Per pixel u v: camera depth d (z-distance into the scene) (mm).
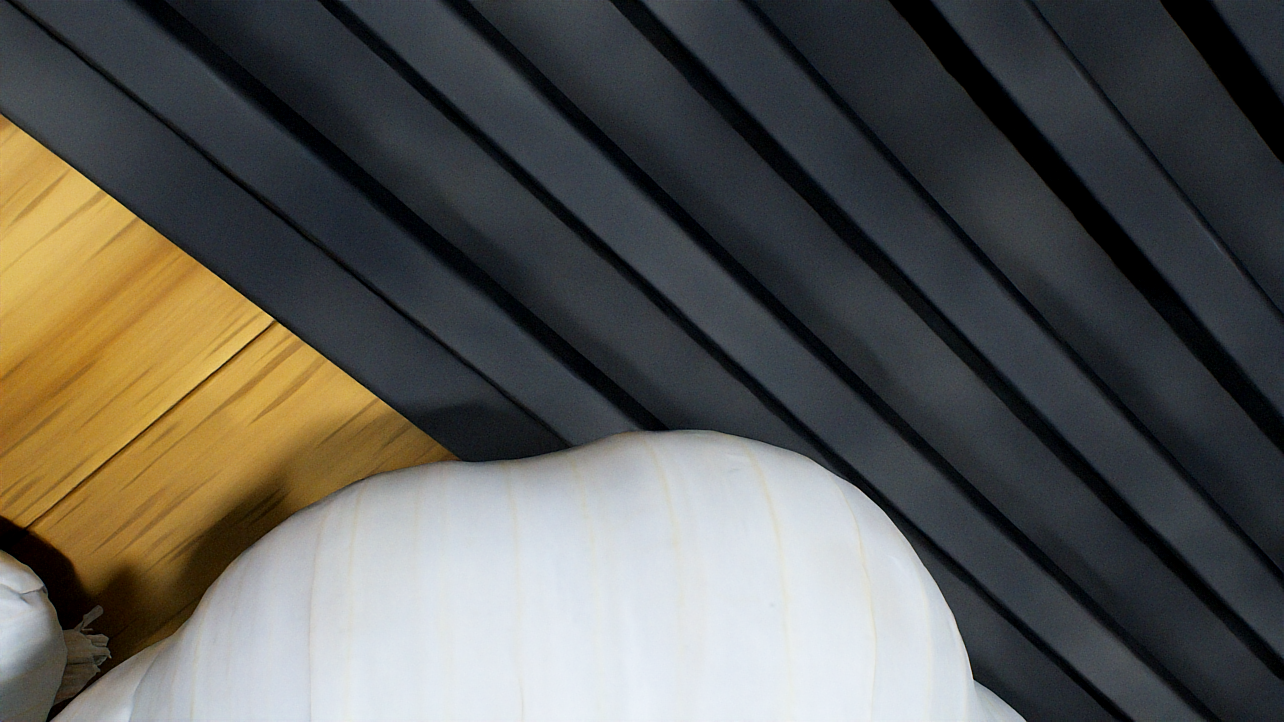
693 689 59
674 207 163
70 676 184
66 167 159
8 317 167
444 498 66
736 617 61
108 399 174
